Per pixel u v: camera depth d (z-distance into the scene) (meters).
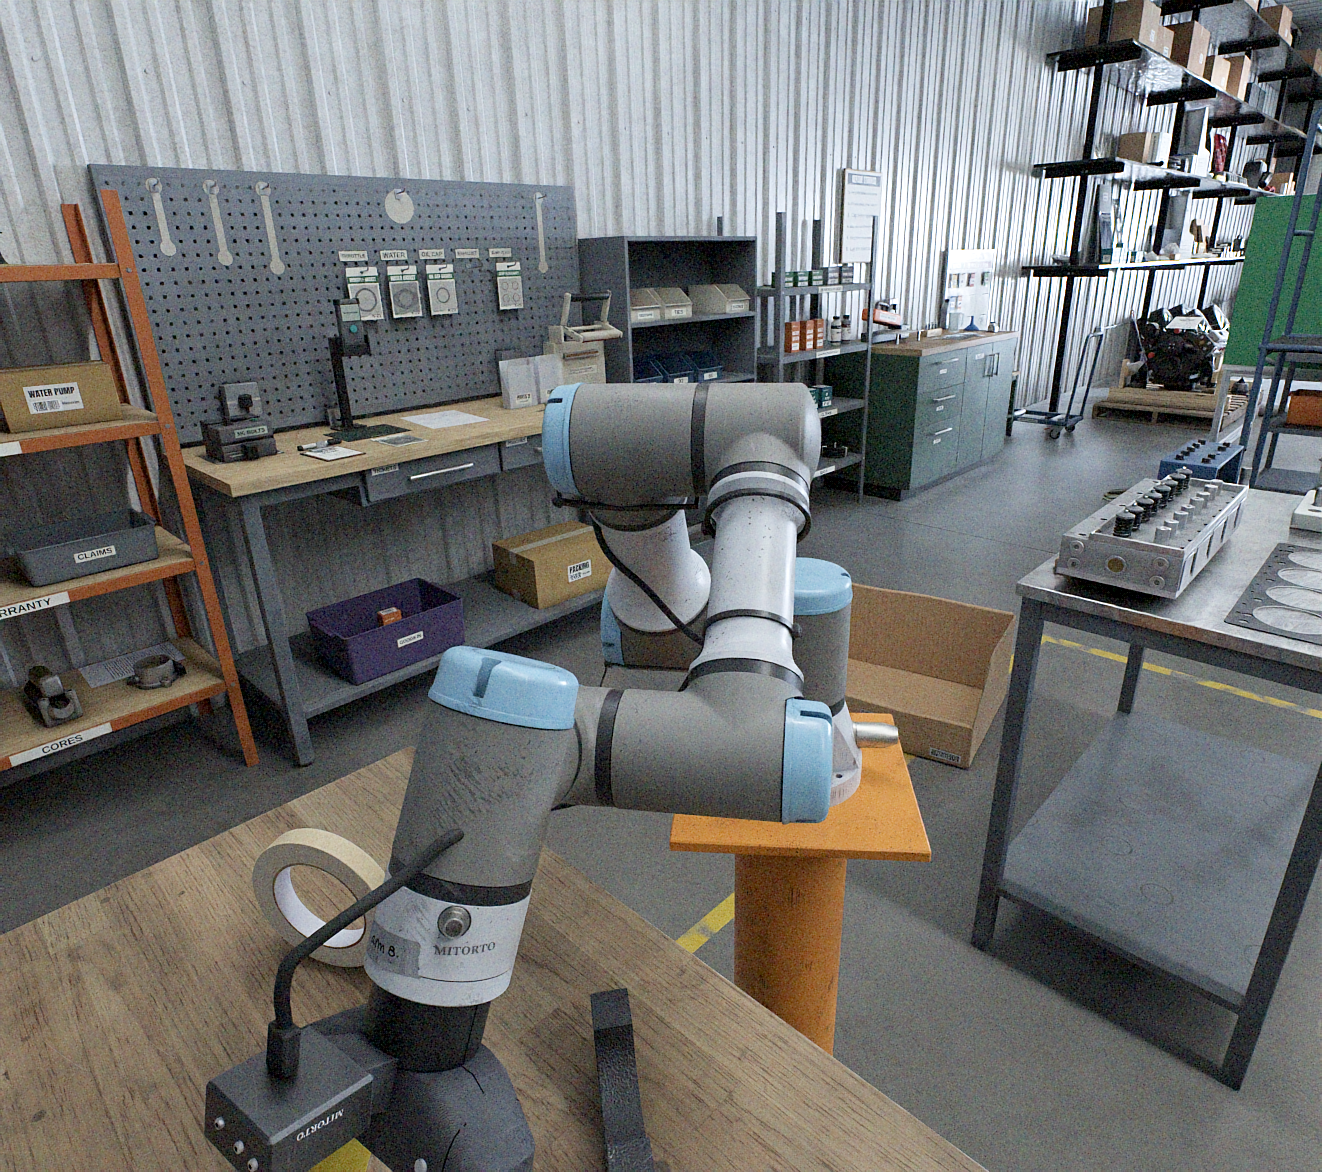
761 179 4.140
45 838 2.129
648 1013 0.564
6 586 2.013
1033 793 2.193
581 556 3.096
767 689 0.405
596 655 3.054
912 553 3.989
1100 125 7.217
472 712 0.321
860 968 1.669
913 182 5.186
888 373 4.631
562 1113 0.498
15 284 2.129
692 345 4.012
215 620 2.251
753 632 0.427
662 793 0.396
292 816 0.781
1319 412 4.051
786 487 0.475
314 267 2.617
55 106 2.102
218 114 2.370
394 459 2.350
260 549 2.165
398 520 3.111
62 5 2.063
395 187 2.746
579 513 3.768
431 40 2.761
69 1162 0.475
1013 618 2.552
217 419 2.333
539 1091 0.512
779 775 0.383
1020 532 4.240
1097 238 7.568
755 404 0.494
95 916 0.663
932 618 2.729
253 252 2.477
